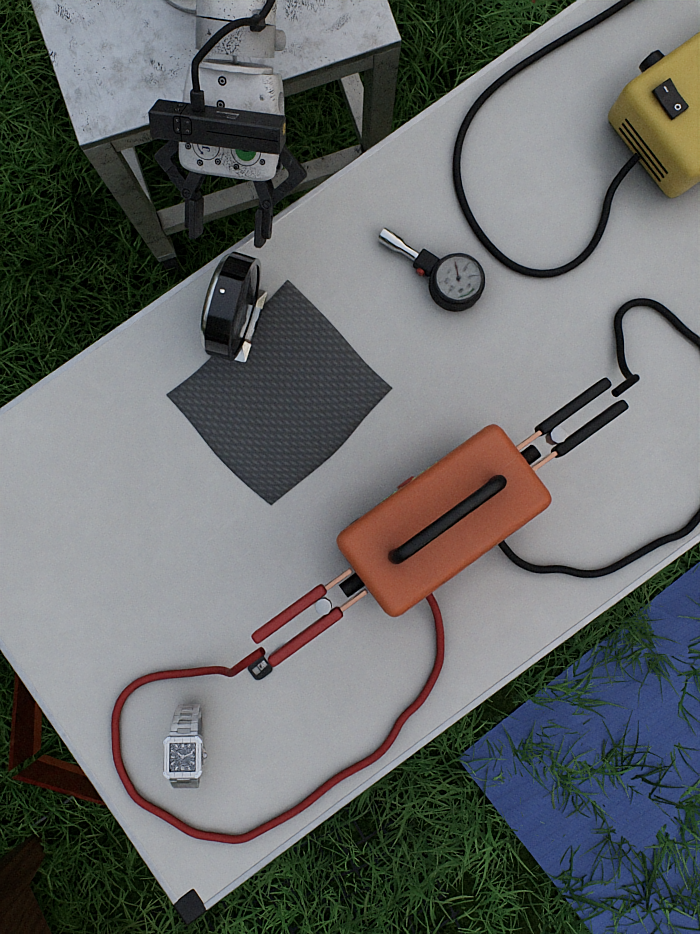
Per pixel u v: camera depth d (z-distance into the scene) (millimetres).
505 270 1054
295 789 1006
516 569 1026
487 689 1015
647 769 1687
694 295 1051
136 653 1018
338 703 1013
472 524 859
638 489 1033
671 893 1662
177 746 944
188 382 1041
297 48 1211
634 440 1038
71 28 1212
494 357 1045
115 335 1047
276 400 1040
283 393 1040
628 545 1028
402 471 1034
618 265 1054
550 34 1076
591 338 1047
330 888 1673
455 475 863
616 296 1051
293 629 1020
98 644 1018
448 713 1013
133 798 996
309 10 1215
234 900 1663
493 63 1073
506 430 1038
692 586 1714
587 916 1666
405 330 1048
